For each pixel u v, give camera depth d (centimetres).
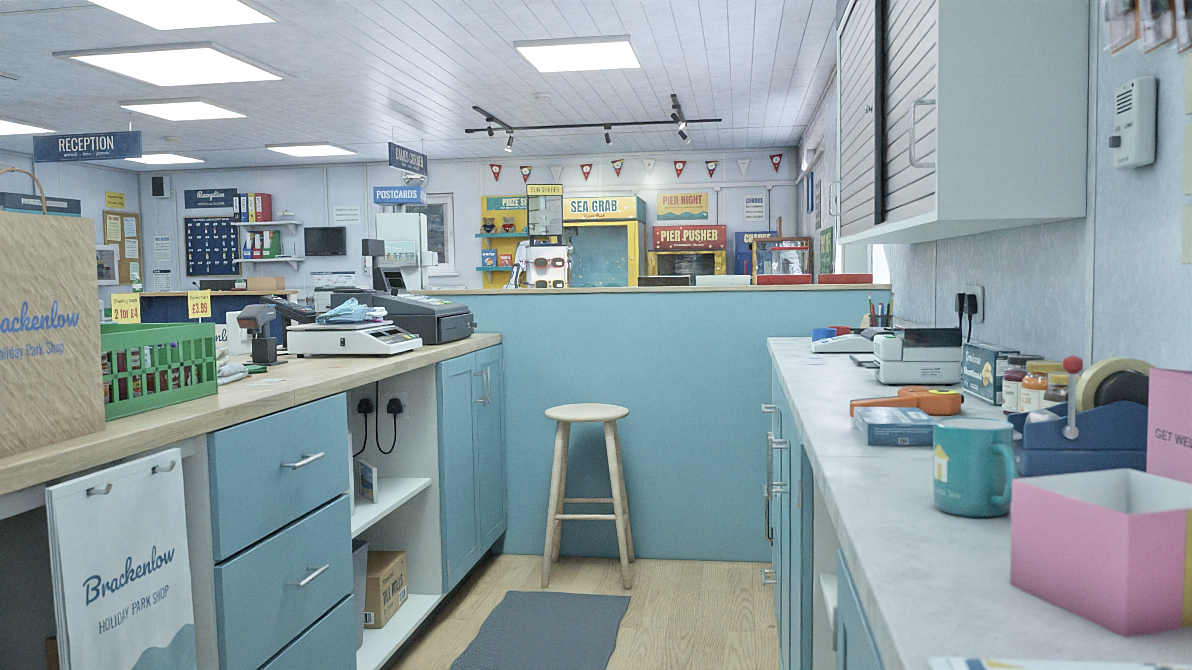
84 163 901.9
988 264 212.2
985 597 71.8
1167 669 57.2
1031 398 145.7
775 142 850.8
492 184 927.1
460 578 314.3
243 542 177.4
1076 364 106.6
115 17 406.4
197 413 163.8
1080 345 154.9
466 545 322.9
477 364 336.4
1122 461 108.1
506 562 368.7
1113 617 64.3
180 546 151.4
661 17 424.9
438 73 535.4
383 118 685.4
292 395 197.3
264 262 971.3
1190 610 64.7
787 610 201.6
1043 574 70.8
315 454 201.1
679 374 362.6
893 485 109.5
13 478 120.4
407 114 670.3
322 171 953.8
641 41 468.9
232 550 173.4
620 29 445.0
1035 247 178.3
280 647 191.3
